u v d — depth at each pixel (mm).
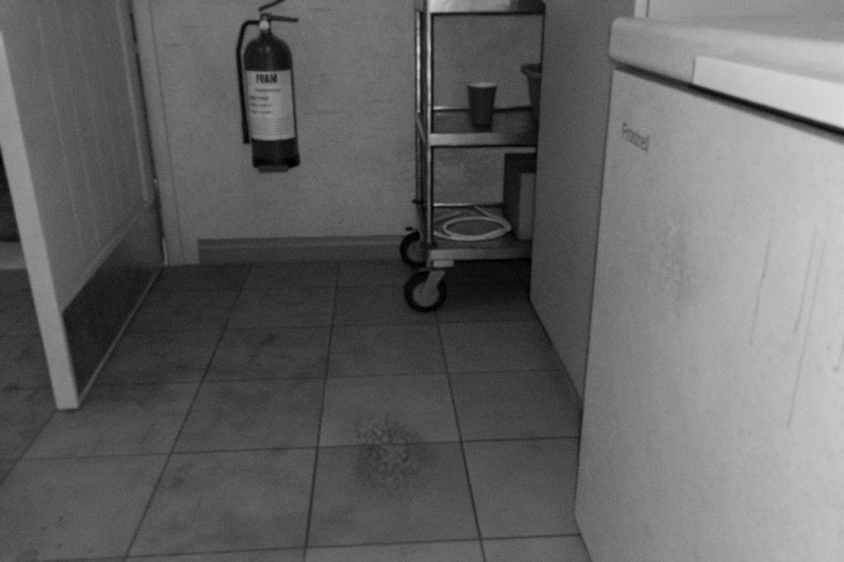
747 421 663
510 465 1492
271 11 2306
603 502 1106
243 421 1648
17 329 2098
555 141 1581
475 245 2151
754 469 653
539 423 1636
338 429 1616
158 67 2342
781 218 598
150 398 1742
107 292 1923
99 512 1365
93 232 1877
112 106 2089
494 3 1851
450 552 1263
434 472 1472
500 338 2033
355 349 1974
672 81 870
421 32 2308
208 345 1999
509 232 2264
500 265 2568
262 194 2515
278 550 1270
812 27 715
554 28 1564
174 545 1283
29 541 1295
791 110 512
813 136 552
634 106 928
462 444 1561
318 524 1330
